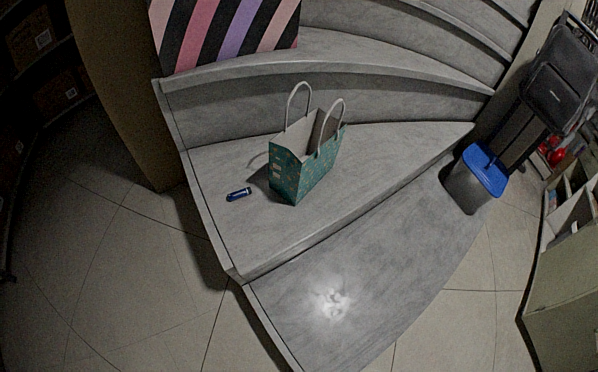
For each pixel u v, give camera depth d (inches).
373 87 19.20
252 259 13.51
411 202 26.77
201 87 13.96
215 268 24.90
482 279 26.16
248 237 14.35
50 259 19.01
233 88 15.11
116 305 19.28
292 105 18.53
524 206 37.86
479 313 22.71
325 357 15.82
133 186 29.97
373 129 22.71
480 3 14.49
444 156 33.76
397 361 19.60
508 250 29.64
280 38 14.36
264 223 15.07
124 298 20.16
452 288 25.41
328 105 19.79
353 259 21.70
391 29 20.97
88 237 23.44
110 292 20.01
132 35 12.02
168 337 18.86
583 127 51.43
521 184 43.22
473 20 17.45
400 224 24.66
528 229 33.39
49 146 33.12
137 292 21.11
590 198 14.41
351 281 20.32
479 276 26.49
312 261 21.23
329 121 15.06
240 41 12.91
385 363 19.52
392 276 20.84
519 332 19.21
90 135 36.24
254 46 13.86
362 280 20.45
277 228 14.96
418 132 23.89
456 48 20.81
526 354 15.86
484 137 29.18
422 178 29.62
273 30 13.45
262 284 19.39
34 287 14.76
